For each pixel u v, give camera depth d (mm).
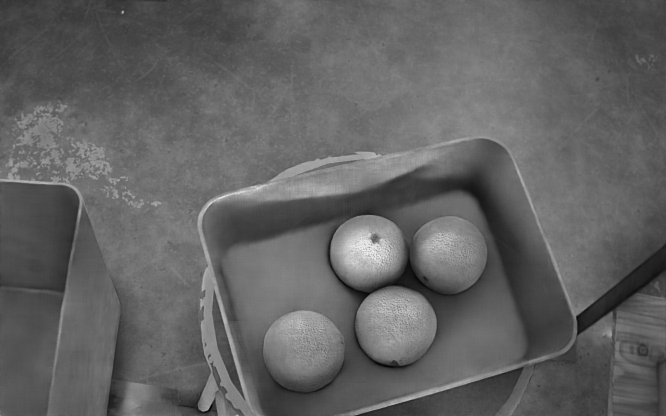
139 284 1552
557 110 1649
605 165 1621
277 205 813
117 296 1546
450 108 1645
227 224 820
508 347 838
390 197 857
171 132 1626
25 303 1537
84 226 1127
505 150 789
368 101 1646
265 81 1655
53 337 1522
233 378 834
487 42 1686
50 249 1337
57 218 1213
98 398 1387
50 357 1513
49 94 1648
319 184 797
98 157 1613
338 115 1638
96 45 1676
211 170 1607
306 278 854
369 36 1684
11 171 1606
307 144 1622
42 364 1510
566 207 1597
